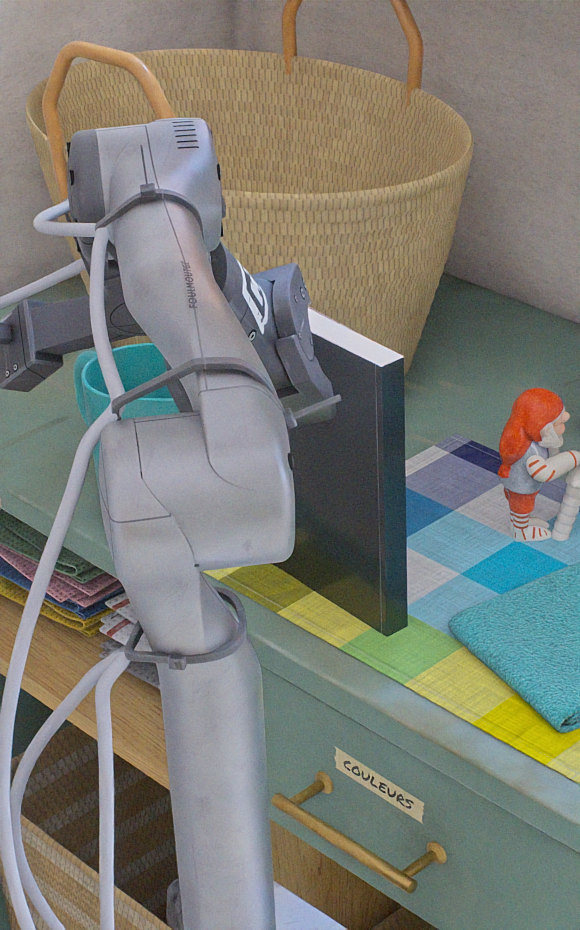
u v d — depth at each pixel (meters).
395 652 1.339
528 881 1.260
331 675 1.321
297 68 1.760
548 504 1.496
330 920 1.223
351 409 1.290
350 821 1.389
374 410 1.271
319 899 1.722
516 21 1.684
